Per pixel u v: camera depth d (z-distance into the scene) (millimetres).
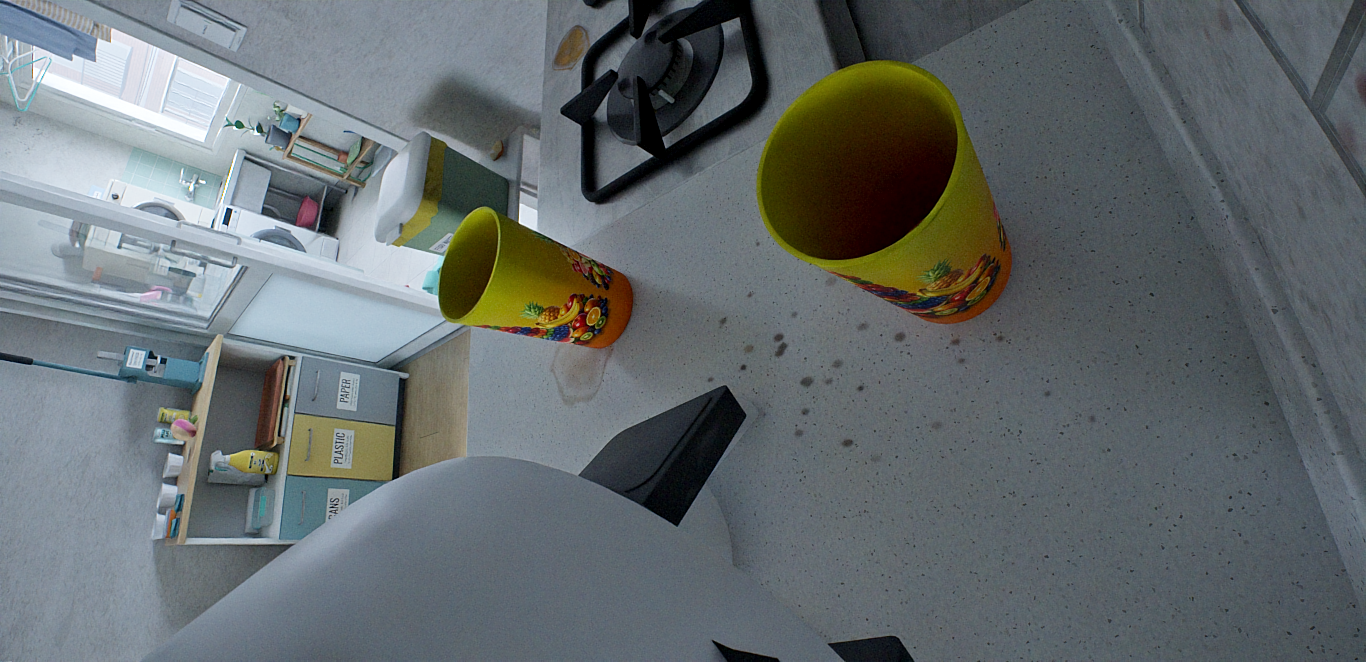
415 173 1004
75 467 1851
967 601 243
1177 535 198
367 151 3661
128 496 1952
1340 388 144
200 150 3730
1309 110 112
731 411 62
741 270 380
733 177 405
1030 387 249
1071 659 210
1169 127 206
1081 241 248
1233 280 194
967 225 193
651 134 493
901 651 67
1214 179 184
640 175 520
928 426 277
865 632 269
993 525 245
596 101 571
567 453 450
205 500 2138
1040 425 242
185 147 3676
